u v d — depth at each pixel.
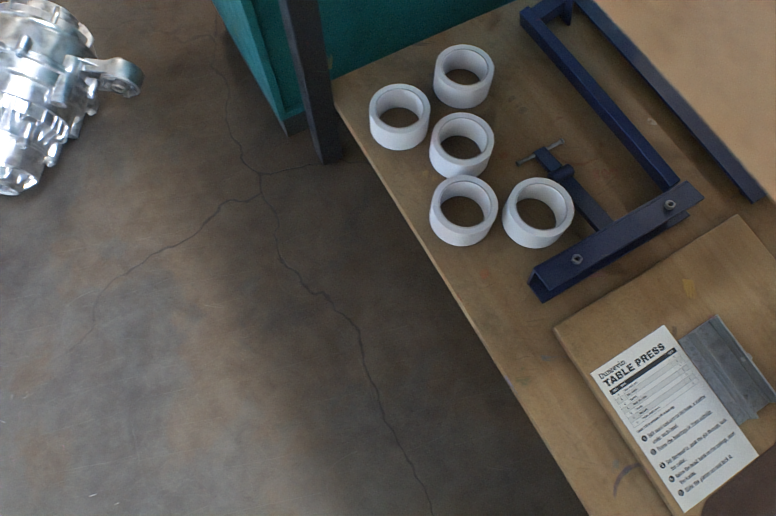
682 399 0.681
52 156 0.971
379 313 0.945
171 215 1.014
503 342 0.725
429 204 0.801
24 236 0.999
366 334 0.931
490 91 0.877
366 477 0.846
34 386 0.896
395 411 0.884
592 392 0.701
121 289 0.960
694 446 0.659
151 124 1.090
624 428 0.669
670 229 0.787
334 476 0.847
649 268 0.749
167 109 1.103
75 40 0.948
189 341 0.926
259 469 0.850
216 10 1.203
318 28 0.705
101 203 1.024
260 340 0.927
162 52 1.159
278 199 1.026
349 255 0.984
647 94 0.876
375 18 0.909
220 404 0.887
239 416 0.880
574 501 0.832
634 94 0.876
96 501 0.830
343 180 1.041
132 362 0.912
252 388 0.897
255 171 1.048
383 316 0.943
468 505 0.831
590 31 0.926
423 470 0.850
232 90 1.120
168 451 0.859
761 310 0.724
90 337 0.928
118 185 1.038
